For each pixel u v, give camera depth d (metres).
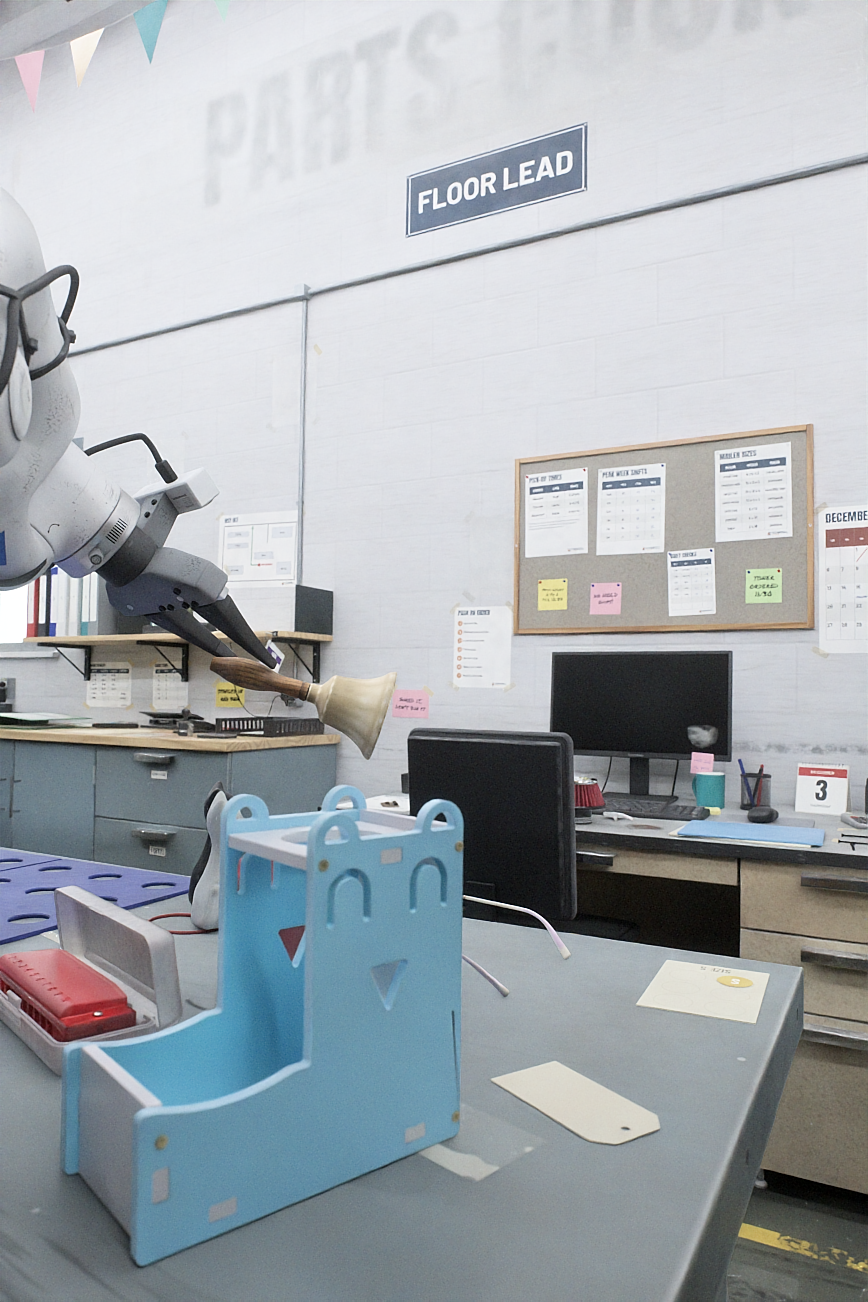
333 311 3.409
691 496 2.716
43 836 3.167
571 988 0.617
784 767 2.568
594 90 2.932
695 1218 0.345
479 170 3.126
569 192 2.959
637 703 2.634
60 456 0.571
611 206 2.888
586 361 2.909
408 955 0.391
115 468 3.950
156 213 3.895
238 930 0.422
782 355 2.616
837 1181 1.780
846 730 2.494
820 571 2.542
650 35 2.847
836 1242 1.703
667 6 2.823
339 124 3.433
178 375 3.789
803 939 1.831
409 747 2.156
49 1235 0.328
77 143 4.171
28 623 3.748
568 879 1.993
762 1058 0.500
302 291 3.423
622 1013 0.569
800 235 2.604
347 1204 0.353
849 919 1.791
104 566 0.678
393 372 3.267
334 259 3.417
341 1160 0.366
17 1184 0.362
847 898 1.795
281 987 0.436
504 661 3.005
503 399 3.048
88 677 3.960
